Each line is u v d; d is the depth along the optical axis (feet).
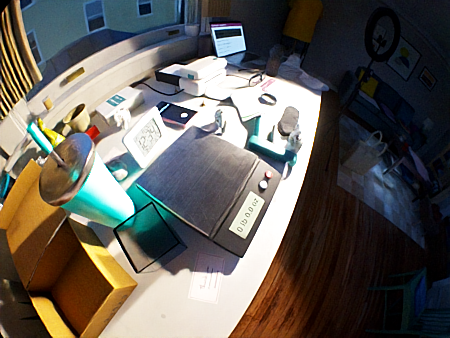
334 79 7.904
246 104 1.594
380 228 3.518
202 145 1.101
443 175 3.609
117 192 0.649
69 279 0.523
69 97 0.935
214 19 2.151
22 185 0.424
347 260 2.995
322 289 2.619
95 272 0.622
